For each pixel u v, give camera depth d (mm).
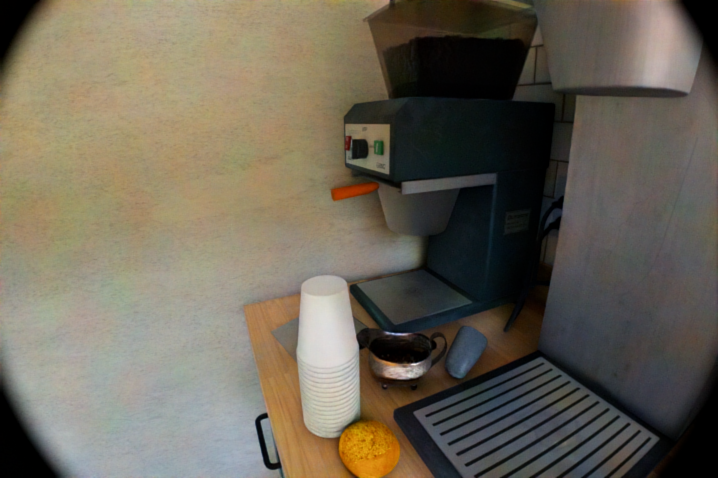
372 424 410
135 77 571
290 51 668
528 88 709
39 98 513
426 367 486
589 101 408
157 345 714
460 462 354
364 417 461
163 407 755
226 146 668
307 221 780
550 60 287
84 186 582
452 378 530
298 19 656
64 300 613
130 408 723
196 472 839
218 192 685
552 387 453
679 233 331
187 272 702
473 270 694
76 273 612
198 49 601
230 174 686
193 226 683
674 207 333
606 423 383
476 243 675
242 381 822
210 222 695
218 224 702
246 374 822
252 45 637
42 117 523
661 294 355
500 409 424
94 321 647
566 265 474
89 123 560
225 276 737
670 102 320
